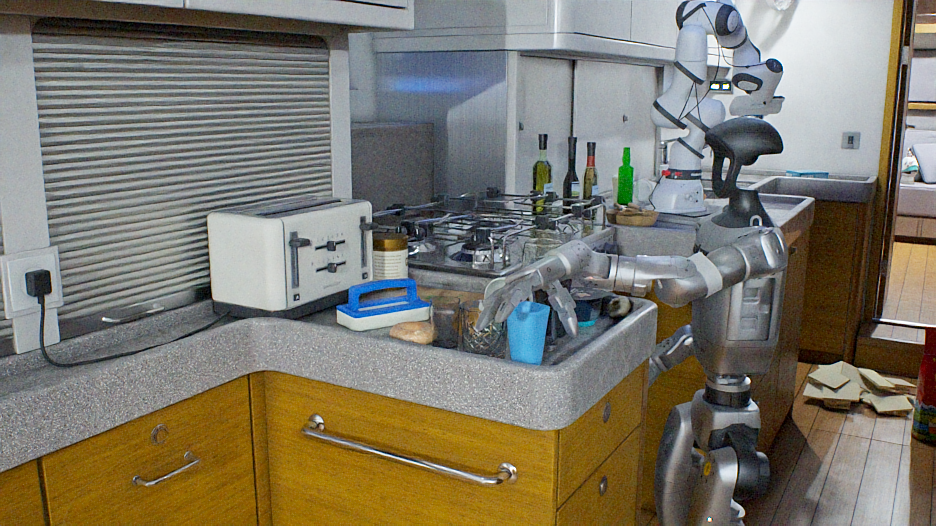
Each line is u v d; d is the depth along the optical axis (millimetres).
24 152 1292
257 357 1542
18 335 1317
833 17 4158
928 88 6861
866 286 4321
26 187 1302
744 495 1526
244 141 1720
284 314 1570
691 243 2493
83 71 1379
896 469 3029
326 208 1660
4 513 1149
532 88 2848
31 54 1283
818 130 4295
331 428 1525
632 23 3031
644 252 2572
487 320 1281
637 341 1560
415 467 1373
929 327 3266
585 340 1520
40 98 1316
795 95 4320
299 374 1520
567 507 1378
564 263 1337
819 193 4028
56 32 1324
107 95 1424
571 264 1337
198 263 1648
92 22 1388
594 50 2743
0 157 1259
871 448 3212
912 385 3658
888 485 2905
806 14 4219
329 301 1682
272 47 1759
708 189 3803
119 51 1434
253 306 1577
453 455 1396
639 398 1665
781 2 4269
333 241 1646
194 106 1594
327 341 1471
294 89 1833
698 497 1560
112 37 1419
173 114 1553
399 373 1402
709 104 2830
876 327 4229
